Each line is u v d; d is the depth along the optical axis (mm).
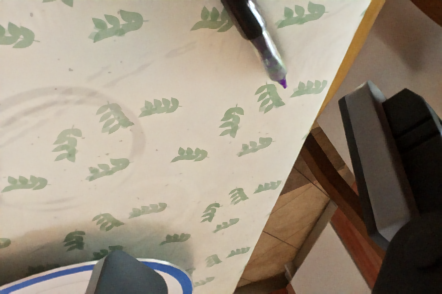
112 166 252
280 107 269
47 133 217
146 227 311
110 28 188
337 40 244
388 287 58
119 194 273
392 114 84
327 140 1812
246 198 333
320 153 891
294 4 215
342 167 2028
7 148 214
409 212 63
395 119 83
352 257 2029
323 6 222
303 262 2393
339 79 757
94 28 185
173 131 249
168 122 242
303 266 2400
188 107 239
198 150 270
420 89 904
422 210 67
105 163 248
